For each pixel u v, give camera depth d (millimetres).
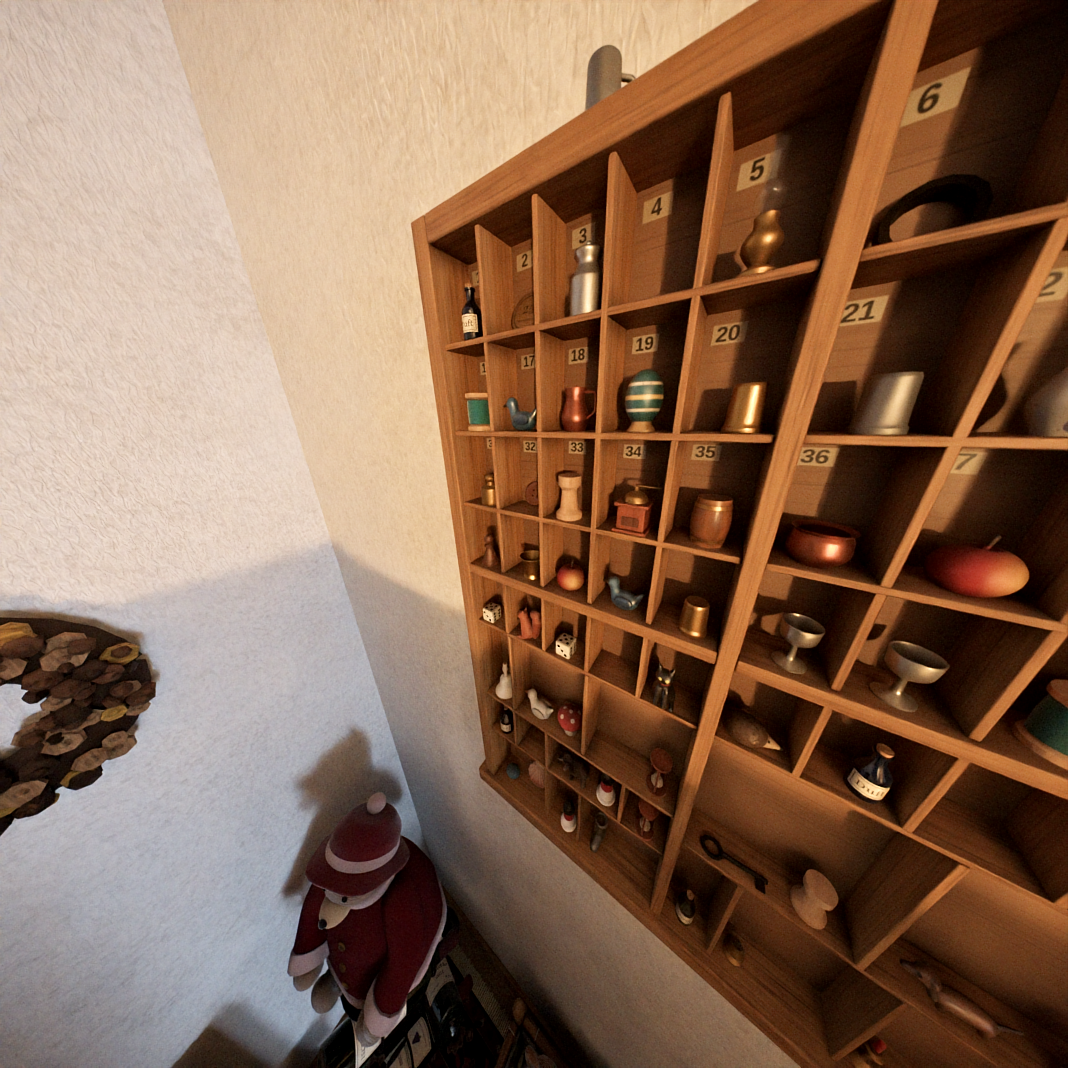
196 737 502
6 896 378
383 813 606
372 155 252
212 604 488
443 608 435
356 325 339
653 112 116
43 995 418
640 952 426
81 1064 461
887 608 151
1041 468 113
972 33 92
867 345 128
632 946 434
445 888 1133
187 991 558
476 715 487
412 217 249
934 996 171
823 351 111
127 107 348
